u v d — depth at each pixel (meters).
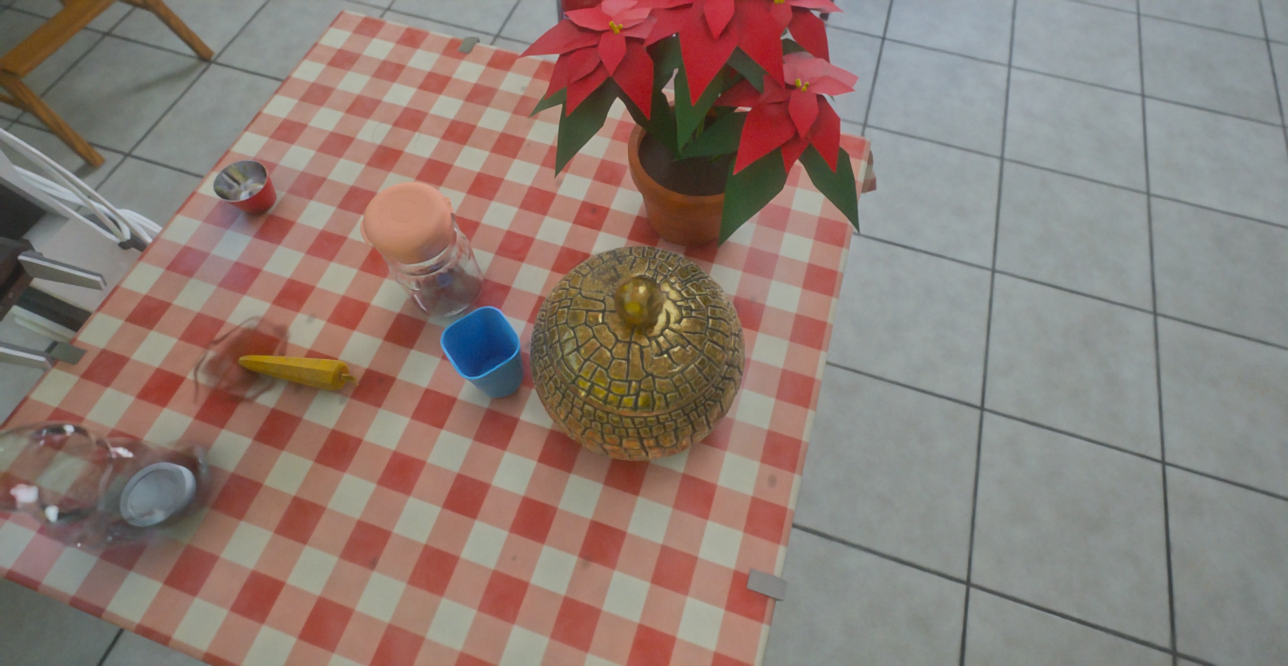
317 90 0.823
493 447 0.608
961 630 1.199
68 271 0.554
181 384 0.635
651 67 0.499
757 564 0.561
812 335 0.665
